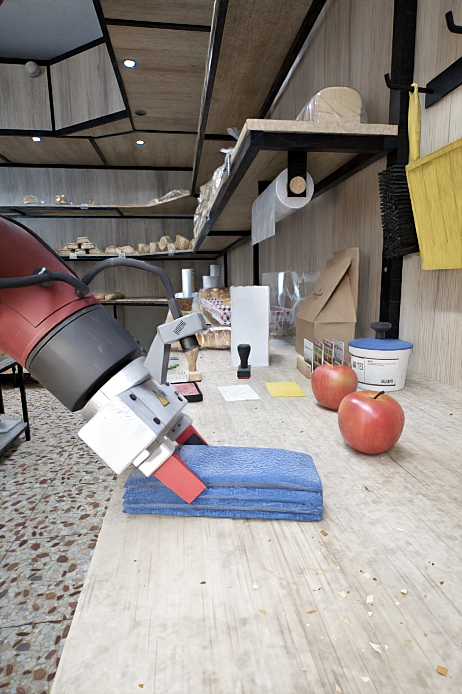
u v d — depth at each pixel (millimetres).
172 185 4472
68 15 3199
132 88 2607
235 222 1840
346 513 307
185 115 3046
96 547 273
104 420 271
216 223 1862
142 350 380
